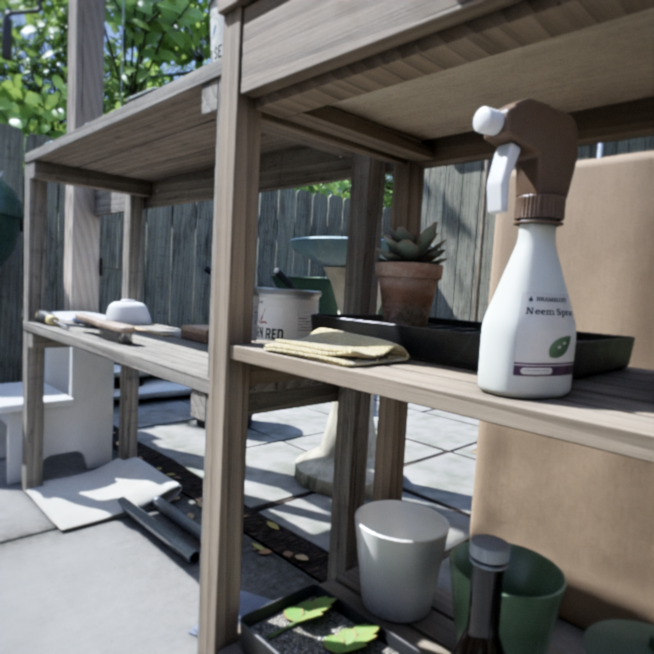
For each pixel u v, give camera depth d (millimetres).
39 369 1349
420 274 626
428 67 447
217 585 612
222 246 591
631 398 400
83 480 1439
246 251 594
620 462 865
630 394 415
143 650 815
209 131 933
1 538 1128
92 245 1782
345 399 876
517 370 365
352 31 447
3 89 4679
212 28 762
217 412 604
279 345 538
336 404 1539
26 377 1335
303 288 3041
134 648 818
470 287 3787
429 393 398
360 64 468
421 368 491
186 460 1662
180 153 1111
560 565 948
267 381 640
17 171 2411
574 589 928
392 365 500
